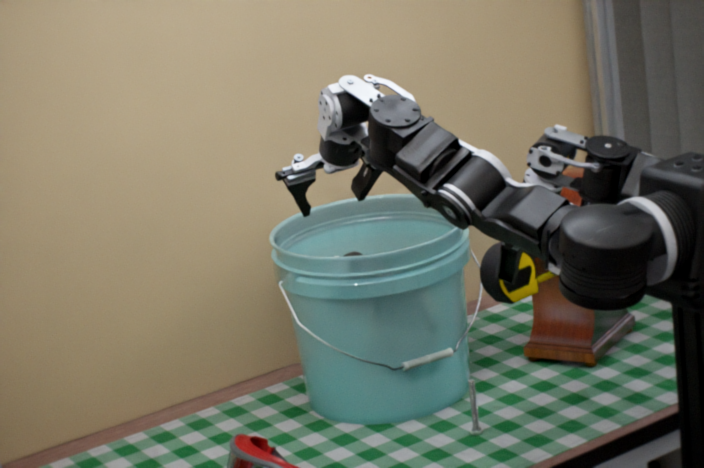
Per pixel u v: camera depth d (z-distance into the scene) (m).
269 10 2.745
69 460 2.626
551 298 2.741
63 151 2.599
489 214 2.038
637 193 2.279
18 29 2.521
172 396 2.784
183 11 2.663
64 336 2.659
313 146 2.838
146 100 2.658
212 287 2.786
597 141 2.328
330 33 2.814
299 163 2.245
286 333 2.880
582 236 1.880
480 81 2.997
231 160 2.760
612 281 1.887
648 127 3.747
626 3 3.684
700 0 3.832
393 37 2.882
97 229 2.655
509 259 2.419
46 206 2.601
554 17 3.059
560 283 1.936
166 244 2.725
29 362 2.634
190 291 2.765
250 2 2.723
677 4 3.784
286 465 2.382
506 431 2.528
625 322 2.802
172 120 2.689
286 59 2.779
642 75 3.714
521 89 3.050
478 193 2.050
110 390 2.720
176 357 2.774
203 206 2.748
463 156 2.091
